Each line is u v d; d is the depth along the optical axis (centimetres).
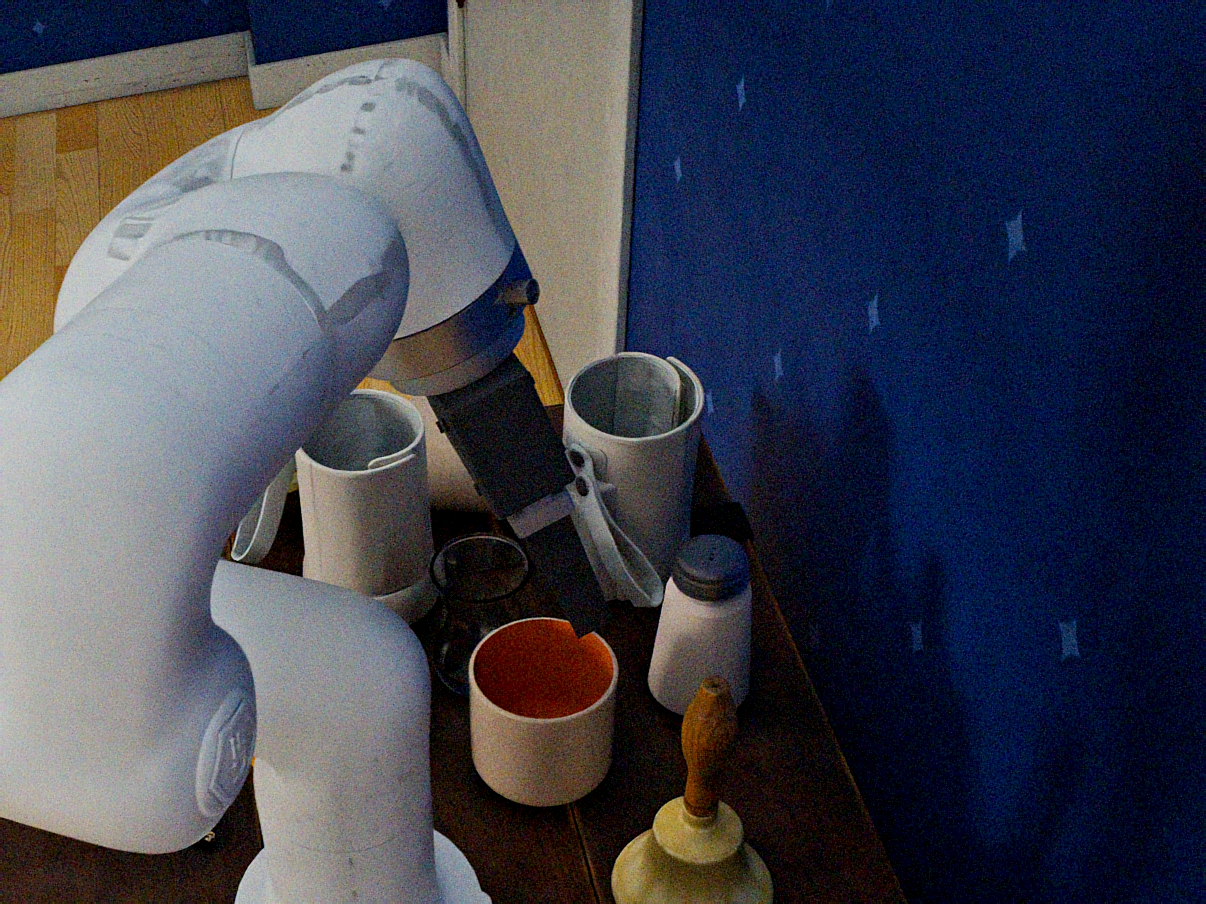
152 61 263.3
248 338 48.0
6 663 48.0
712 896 85.3
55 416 44.1
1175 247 63.1
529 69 189.4
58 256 237.9
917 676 95.6
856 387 98.9
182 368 45.8
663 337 143.9
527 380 64.1
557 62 173.4
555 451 66.2
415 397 109.0
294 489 109.3
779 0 102.9
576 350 184.8
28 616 46.2
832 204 98.7
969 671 88.1
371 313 53.0
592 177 164.2
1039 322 74.8
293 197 52.8
